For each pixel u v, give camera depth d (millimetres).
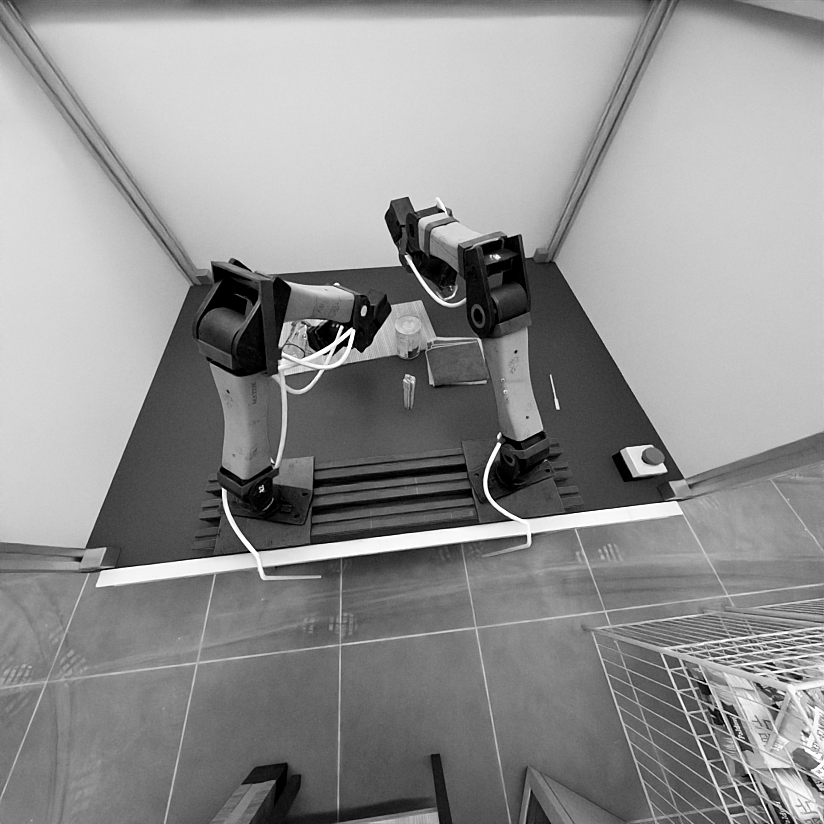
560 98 732
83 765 1057
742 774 734
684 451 675
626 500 655
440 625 1269
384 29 609
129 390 738
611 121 753
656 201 684
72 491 587
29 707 1133
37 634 1246
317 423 748
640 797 1026
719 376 589
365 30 608
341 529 583
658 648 885
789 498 1553
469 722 1119
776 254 488
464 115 739
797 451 464
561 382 817
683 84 603
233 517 587
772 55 470
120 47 592
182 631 1254
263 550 603
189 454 704
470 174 852
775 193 482
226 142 733
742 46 506
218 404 775
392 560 1395
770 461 499
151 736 1095
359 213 909
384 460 656
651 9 617
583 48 664
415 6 589
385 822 853
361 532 616
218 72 634
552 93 723
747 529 1474
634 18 634
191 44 598
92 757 1067
